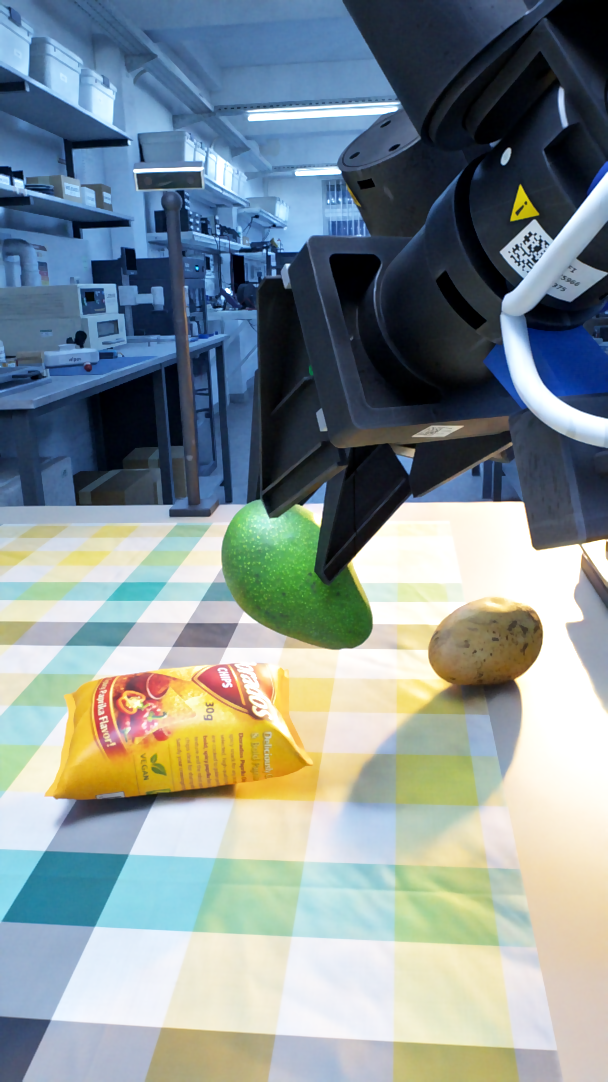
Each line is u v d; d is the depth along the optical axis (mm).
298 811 514
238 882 454
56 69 3302
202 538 1084
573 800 515
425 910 428
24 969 399
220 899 442
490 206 237
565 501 237
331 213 11536
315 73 7792
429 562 960
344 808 515
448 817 502
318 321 291
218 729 513
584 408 239
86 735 512
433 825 496
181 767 511
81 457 4474
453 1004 371
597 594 847
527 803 514
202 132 7551
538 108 221
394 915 426
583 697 641
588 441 223
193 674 551
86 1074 344
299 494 345
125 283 4037
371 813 509
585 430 222
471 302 255
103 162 4859
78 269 4233
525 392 235
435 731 599
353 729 606
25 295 3115
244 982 388
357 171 416
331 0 4519
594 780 535
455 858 466
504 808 509
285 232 11629
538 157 218
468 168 257
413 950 403
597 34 215
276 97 7879
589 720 607
